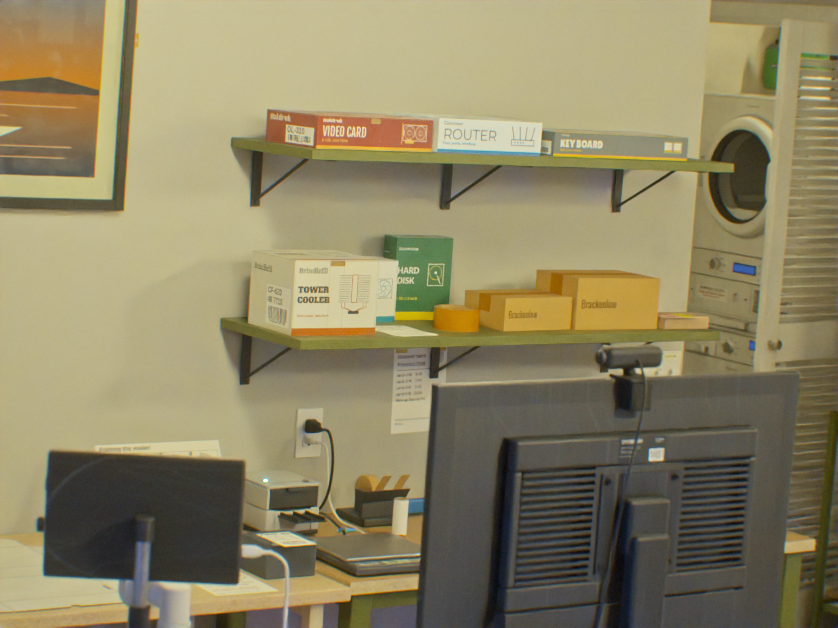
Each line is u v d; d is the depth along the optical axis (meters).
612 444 2.628
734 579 2.764
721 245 8.844
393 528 5.178
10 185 4.808
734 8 8.354
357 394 5.377
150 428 5.081
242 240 5.149
